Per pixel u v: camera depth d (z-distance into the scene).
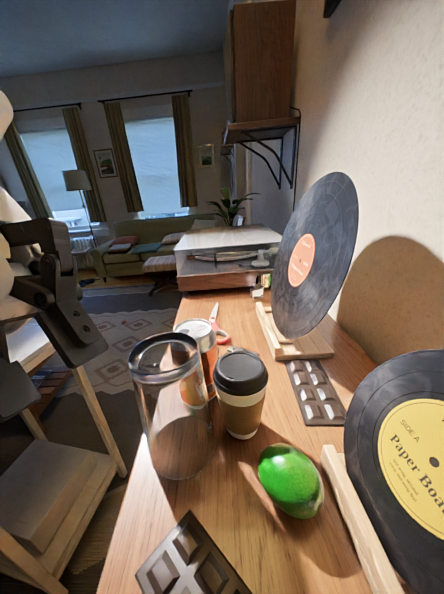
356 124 0.446
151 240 3.835
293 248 0.480
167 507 0.238
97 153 3.532
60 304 0.144
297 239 0.468
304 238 0.435
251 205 1.735
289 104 0.732
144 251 3.264
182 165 3.512
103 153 3.531
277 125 0.722
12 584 0.756
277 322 0.497
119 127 3.328
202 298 0.706
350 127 0.466
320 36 0.560
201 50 2.976
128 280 3.555
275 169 1.026
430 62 0.293
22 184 3.746
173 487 0.254
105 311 2.599
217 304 0.646
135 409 1.347
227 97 0.791
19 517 0.711
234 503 0.236
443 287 0.295
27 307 0.188
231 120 0.759
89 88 3.200
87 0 2.092
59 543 0.724
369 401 0.234
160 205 3.869
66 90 3.213
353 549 0.200
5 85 3.198
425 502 0.168
